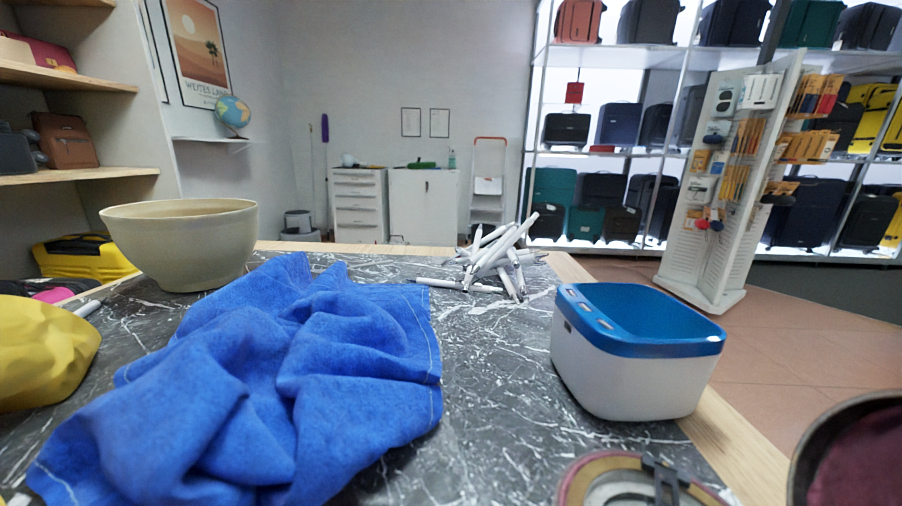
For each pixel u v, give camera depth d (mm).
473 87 3580
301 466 149
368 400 198
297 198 4034
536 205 3393
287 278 362
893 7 2742
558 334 269
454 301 411
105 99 1520
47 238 1557
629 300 298
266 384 225
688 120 3047
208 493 141
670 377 212
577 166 3808
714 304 2271
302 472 148
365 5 3355
